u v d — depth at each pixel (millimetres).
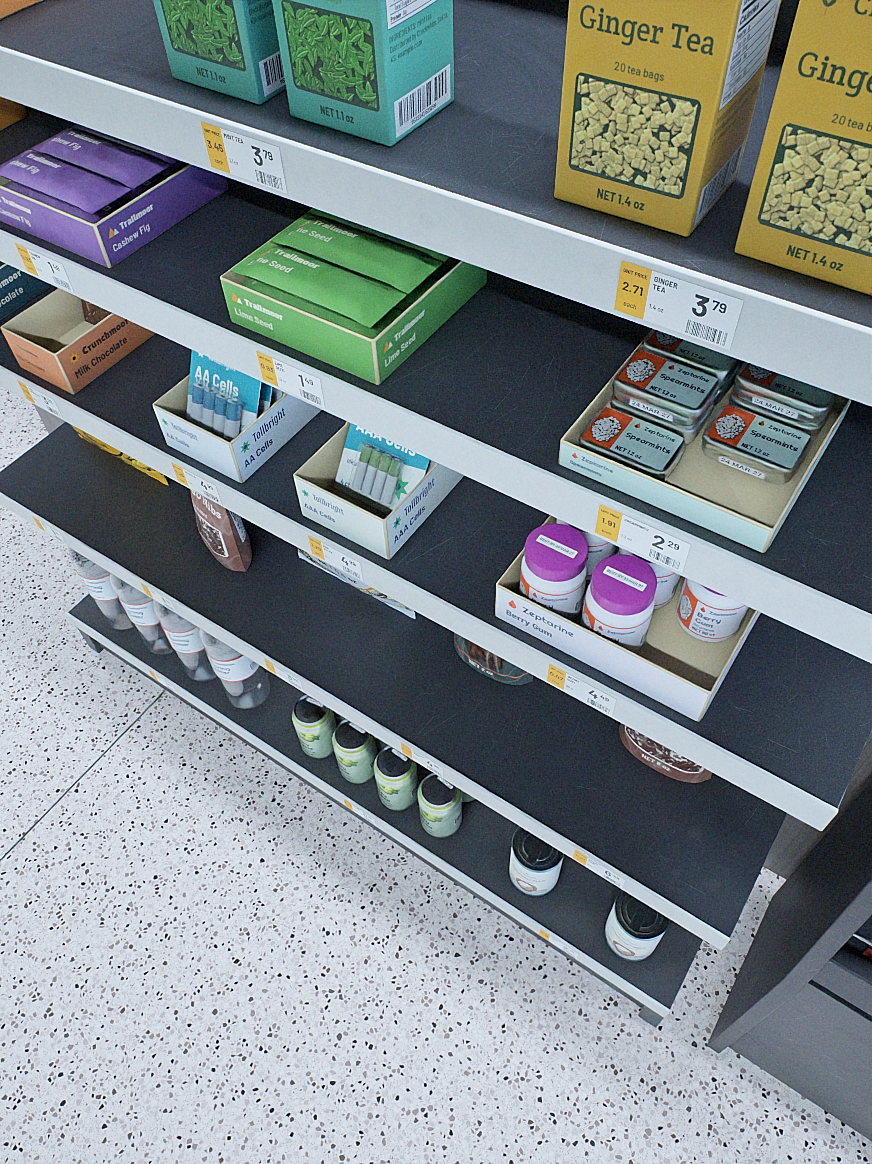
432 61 495
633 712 707
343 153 498
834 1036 1008
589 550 741
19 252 771
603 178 438
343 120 506
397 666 1131
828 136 366
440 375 637
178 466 887
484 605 769
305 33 480
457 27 597
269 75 532
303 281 626
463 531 821
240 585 1220
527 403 616
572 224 446
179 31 534
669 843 979
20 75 598
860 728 685
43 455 1392
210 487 878
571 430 568
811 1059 1099
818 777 662
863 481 560
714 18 361
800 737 682
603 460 552
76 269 735
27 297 1063
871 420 594
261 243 750
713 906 936
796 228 400
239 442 835
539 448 588
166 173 769
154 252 747
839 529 537
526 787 1025
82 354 945
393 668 1130
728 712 697
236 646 1180
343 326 626
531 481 581
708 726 690
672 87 389
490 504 840
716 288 407
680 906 937
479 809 1376
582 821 998
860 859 881
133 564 1250
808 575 517
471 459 602
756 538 521
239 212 781
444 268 668
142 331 1001
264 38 516
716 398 591
